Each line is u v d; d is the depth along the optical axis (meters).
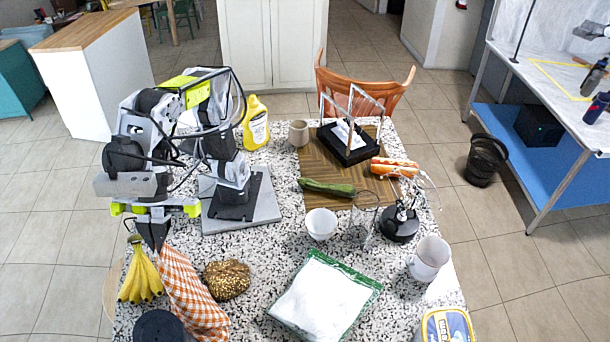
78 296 1.603
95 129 2.473
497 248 1.878
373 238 0.881
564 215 2.037
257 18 2.409
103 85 2.242
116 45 2.276
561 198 1.861
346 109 2.104
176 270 0.611
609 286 1.630
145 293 0.695
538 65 1.977
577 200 1.845
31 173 2.299
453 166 2.388
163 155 0.532
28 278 1.641
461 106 2.959
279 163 1.074
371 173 1.046
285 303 0.710
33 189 2.172
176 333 0.524
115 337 0.659
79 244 1.856
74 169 2.335
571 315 1.515
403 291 0.771
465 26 3.087
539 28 2.118
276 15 2.401
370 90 1.682
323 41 3.162
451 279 0.787
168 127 0.506
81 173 2.305
